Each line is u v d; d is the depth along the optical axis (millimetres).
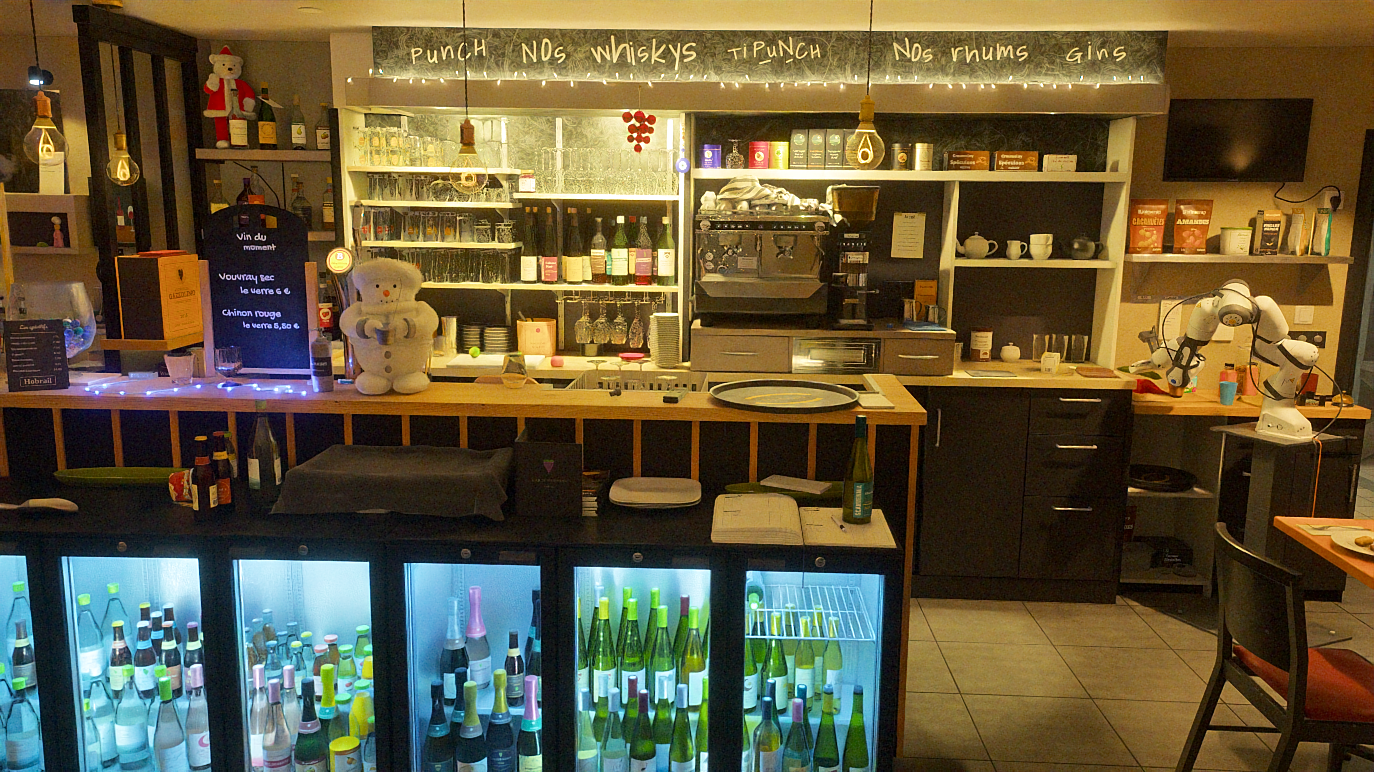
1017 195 4954
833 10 3928
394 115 4996
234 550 2736
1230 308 4162
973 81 4401
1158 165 4912
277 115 5020
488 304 5138
